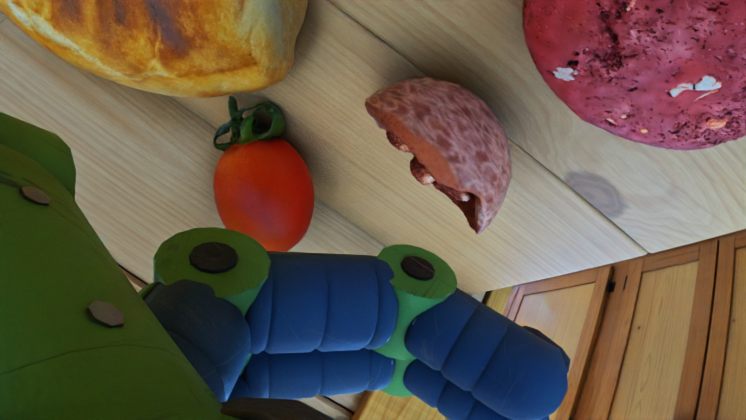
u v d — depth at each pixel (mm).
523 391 58
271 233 223
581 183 168
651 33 91
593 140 148
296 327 58
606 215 175
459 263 278
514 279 259
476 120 132
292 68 198
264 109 240
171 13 137
